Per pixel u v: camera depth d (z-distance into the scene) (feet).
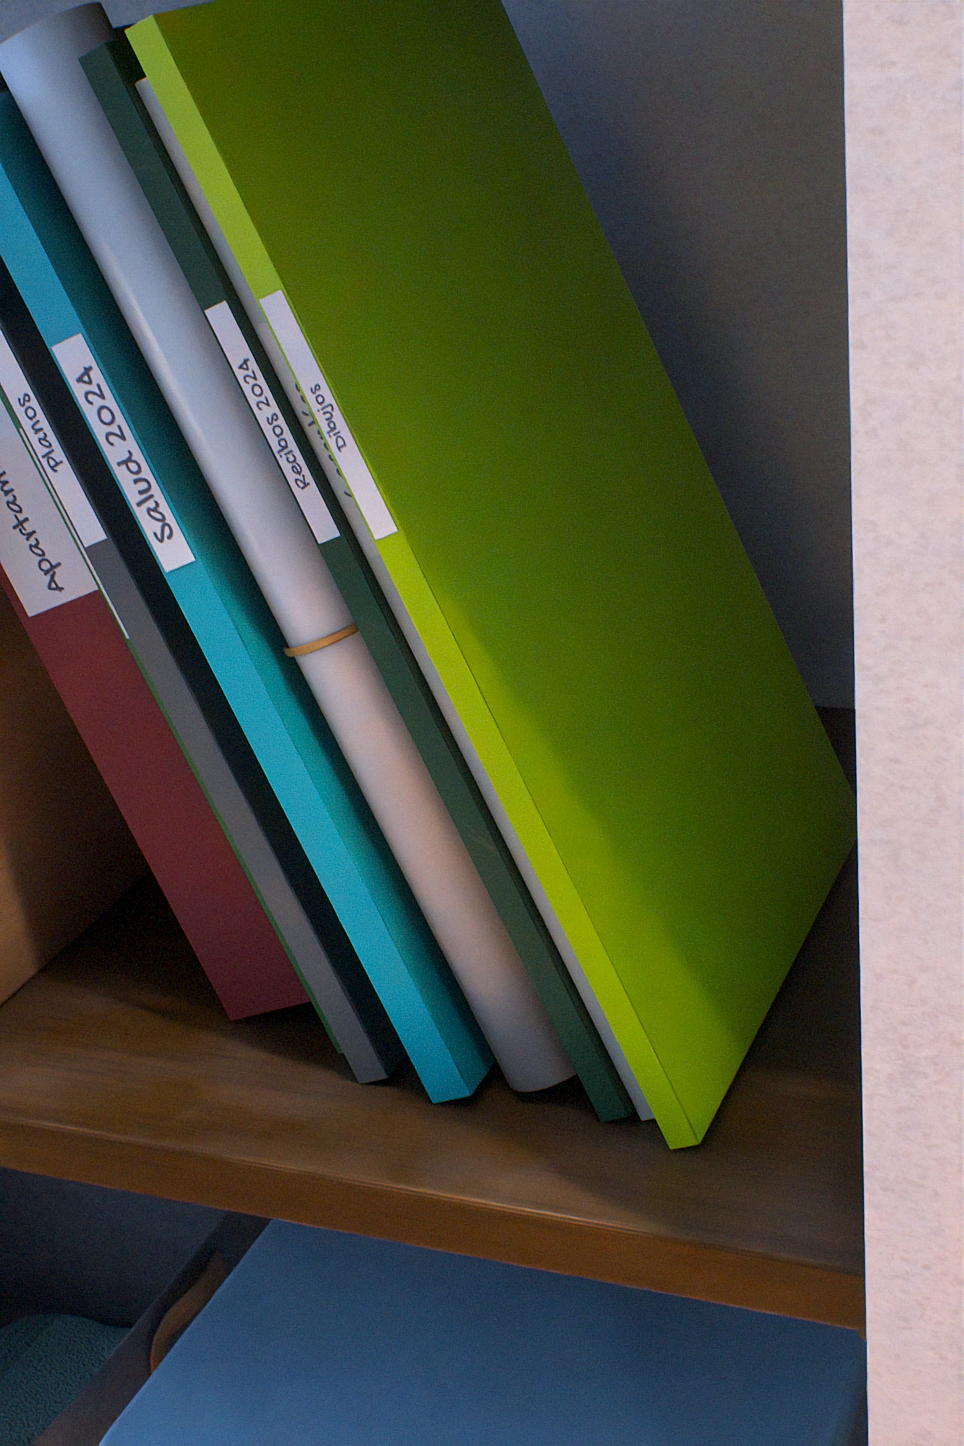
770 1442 3.059
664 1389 3.182
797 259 3.437
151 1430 3.198
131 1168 2.678
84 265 2.433
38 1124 2.717
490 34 2.900
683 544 2.972
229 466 2.434
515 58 2.949
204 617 2.502
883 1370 2.198
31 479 2.661
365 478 2.319
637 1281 2.427
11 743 2.970
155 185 2.310
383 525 2.334
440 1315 3.387
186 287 2.382
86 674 2.757
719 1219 2.402
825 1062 2.682
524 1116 2.629
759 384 3.549
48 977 3.069
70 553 2.684
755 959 2.791
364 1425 3.167
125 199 2.353
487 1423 3.148
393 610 2.435
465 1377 3.246
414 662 2.450
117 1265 4.702
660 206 3.490
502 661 2.437
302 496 2.399
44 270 2.391
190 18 2.252
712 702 2.905
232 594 2.503
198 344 2.394
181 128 2.233
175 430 2.496
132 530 2.565
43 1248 4.765
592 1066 2.572
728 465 3.630
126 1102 2.740
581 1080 2.588
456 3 2.834
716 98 3.382
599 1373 3.227
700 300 3.529
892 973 1.999
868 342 1.760
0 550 2.727
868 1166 2.100
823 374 3.499
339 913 2.607
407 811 2.537
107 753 2.798
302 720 2.555
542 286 2.815
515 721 2.424
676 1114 2.511
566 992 2.542
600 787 2.555
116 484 2.563
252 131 2.295
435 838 2.544
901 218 1.708
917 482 1.793
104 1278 4.735
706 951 2.675
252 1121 2.673
